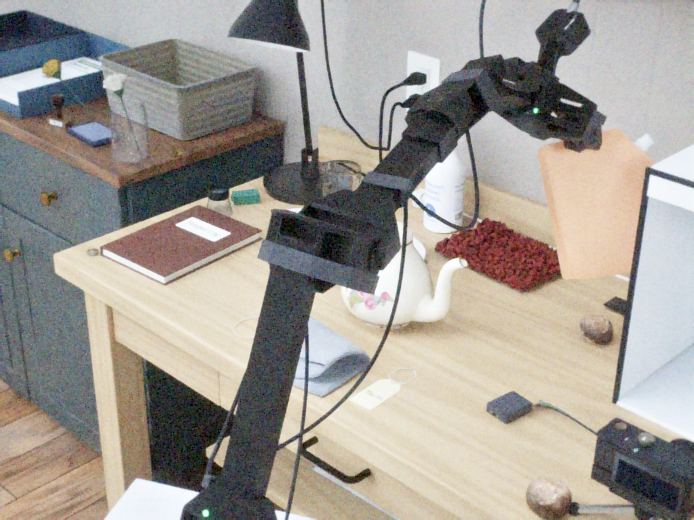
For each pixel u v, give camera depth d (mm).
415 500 1381
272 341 1009
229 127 2150
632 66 1615
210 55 2222
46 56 2453
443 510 1349
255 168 2183
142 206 2009
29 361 2468
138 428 1902
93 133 2085
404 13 1888
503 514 1228
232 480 1027
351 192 1088
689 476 1111
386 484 1412
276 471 1972
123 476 1915
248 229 1812
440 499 1286
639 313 1380
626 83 1631
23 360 2491
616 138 1360
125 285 1675
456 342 1543
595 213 1397
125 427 1879
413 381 1457
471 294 1663
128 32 2475
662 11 1554
